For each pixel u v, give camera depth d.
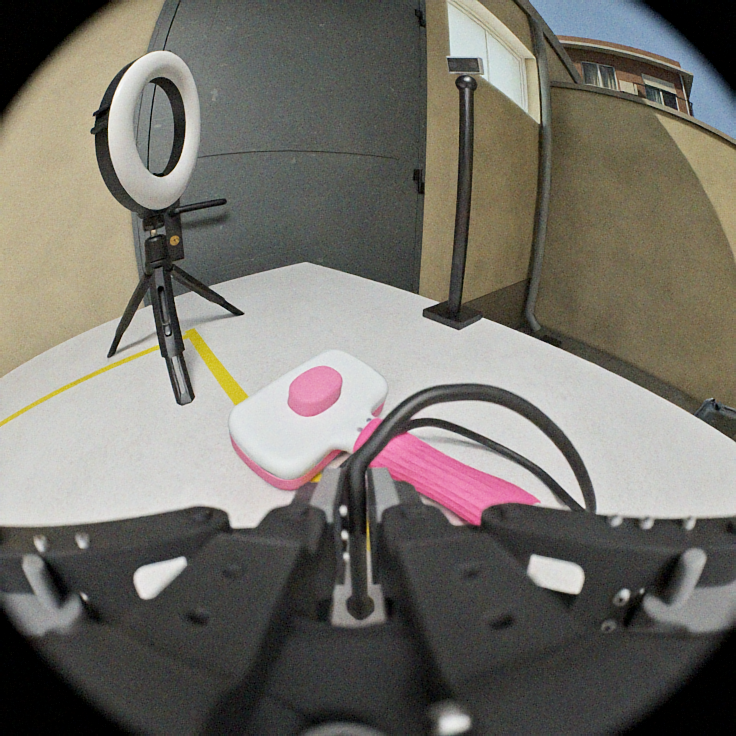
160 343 0.255
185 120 0.243
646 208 1.519
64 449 0.170
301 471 0.164
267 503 0.172
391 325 0.397
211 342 0.351
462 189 0.331
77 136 0.283
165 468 0.183
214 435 0.219
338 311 0.435
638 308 1.888
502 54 1.260
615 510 0.153
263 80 0.541
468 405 0.261
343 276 0.592
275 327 0.388
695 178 1.013
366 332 0.378
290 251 0.863
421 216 1.190
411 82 0.846
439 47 0.829
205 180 0.599
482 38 1.079
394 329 0.387
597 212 1.873
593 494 0.105
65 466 0.155
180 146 0.260
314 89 0.650
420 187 1.103
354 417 0.197
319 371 0.204
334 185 0.868
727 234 0.960
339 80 0.679
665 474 0.167
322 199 0.863
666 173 1.225
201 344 0.346
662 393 1.710
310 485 0.089
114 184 0.165
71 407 0.220
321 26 0.515
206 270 0.706
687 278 1.439
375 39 0.647
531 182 1.855
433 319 0.411
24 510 0.097
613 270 1.961
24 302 0.344
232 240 0.726
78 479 0.150
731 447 0.164
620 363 2.104
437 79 0.922
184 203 0.589
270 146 0.668
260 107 0.585
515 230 1.894
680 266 1.460
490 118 1.260
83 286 0.476
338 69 0.652
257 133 0.624
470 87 0.256
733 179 0.663
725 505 0.111
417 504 0.057
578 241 2.107
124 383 0.268
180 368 0.255
